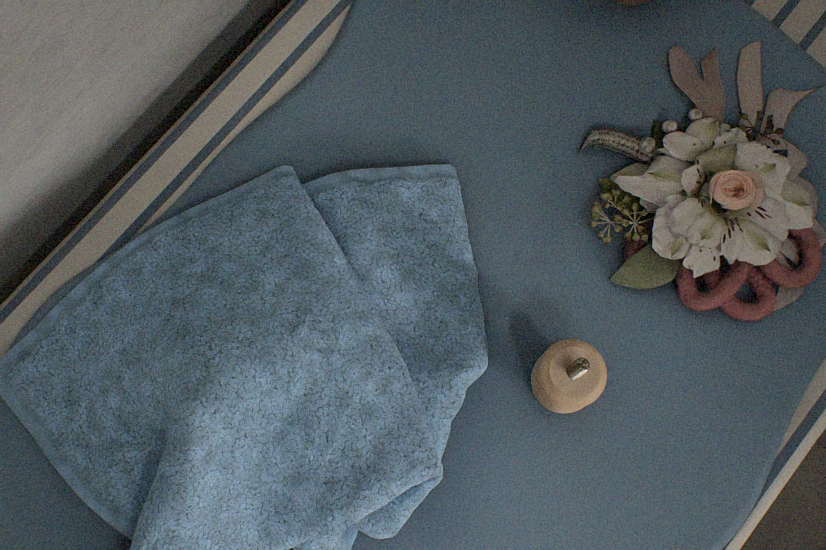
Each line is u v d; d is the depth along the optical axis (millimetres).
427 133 585
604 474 535
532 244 568
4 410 541
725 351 552
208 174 577
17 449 537
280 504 494
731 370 550
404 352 532
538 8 606
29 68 478
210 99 591
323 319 512
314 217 543
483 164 580
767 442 538
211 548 487
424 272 552
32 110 503
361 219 552
